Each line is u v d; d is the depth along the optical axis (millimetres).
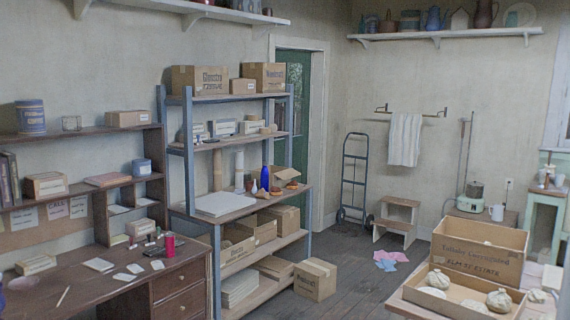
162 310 2268
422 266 2188
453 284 1996
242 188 3290
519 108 3831
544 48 3643
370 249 4302
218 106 3194
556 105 3640
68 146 2307
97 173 2469
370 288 3520
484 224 2280
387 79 4545
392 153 4340
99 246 2453
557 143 3736
